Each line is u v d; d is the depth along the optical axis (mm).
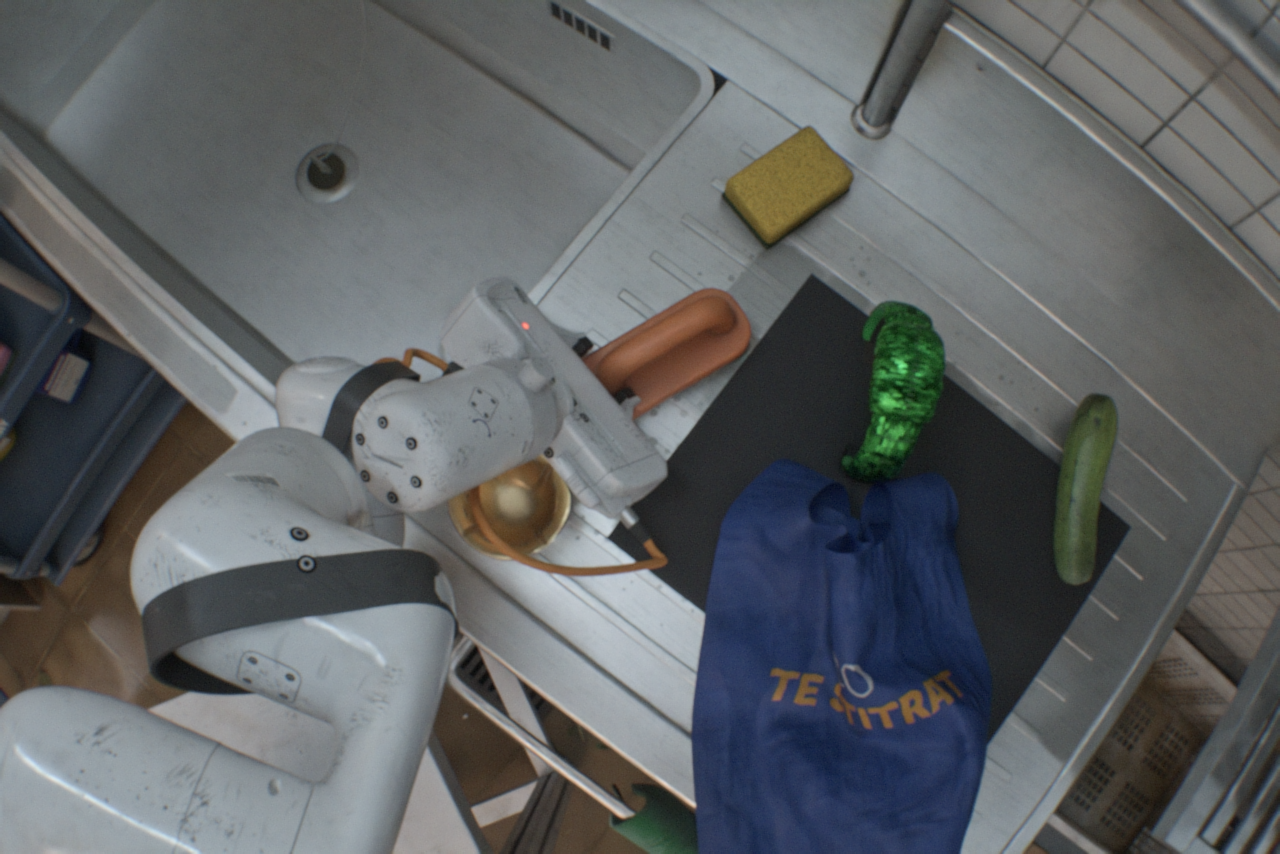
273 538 394
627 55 990
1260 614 1255
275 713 845
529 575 859
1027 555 853
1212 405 878
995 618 844
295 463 470
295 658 386
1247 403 840
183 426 1735
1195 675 1444
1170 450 875
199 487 408
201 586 377
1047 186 813
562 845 1627
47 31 1120
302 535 401
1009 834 822
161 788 325
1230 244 695
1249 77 537
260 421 875
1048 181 806
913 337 724
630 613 854
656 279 898
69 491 1428
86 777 314
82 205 977
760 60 928
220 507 394
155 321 889
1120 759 1591
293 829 340
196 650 388
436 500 610
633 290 897
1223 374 837
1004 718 831
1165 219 724
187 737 355
